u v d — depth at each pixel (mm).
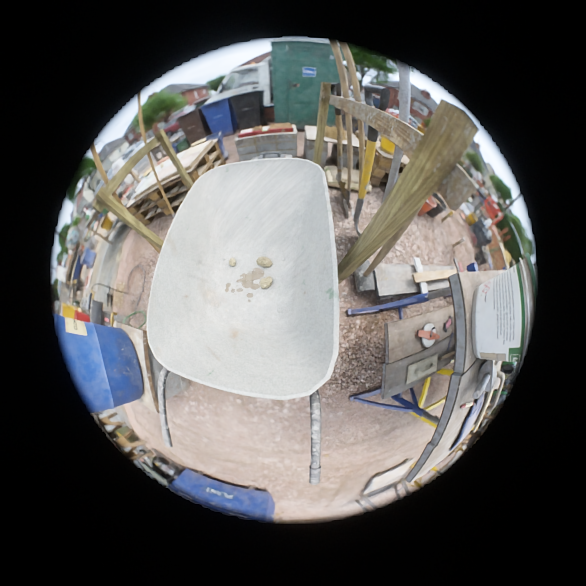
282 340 475
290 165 530
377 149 904
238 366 350
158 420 536
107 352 197
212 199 567
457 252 1097
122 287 942
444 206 1025
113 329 322
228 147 1662
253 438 626
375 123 195
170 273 417
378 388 737
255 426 667
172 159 536
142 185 777
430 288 832
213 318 555
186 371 286
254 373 334
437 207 1027
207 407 692
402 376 537
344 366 816
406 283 844
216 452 520
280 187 567
